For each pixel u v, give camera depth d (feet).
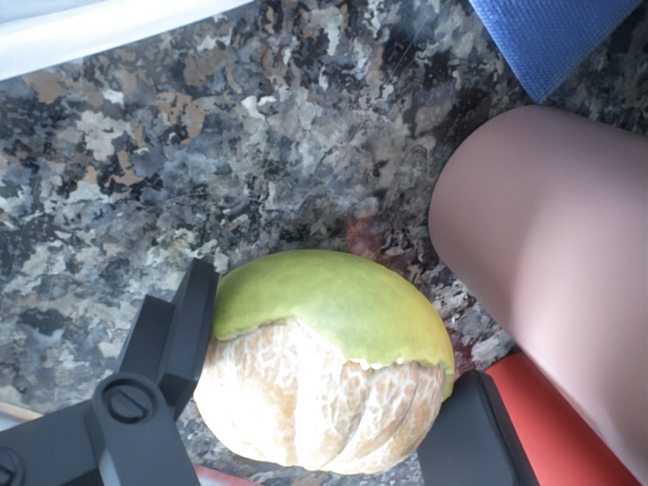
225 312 0.421
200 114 0.459
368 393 0.398
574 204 0.431
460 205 0.540
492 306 0.518
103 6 0.226
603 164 0.441
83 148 0.439
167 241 0.508
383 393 0.402
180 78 0.439
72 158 0.439
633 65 0.610
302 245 0.567
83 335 0.525
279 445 0.409
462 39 0.515
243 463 0.709
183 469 0.280
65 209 0.458
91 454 0.281
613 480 0.629
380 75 0.502
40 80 0.403
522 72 0.546
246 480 0.728
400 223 0.601
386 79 0.507
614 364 0.372
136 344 0.354
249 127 0.481
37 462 0.264
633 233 0.384
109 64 0.415
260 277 0.430
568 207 0.434
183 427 0.636
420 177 0.579
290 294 0.407
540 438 0.698
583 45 0.557
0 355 0.504
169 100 0.444
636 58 0.606
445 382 0.477
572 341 0.407
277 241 0.553
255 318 0.403
